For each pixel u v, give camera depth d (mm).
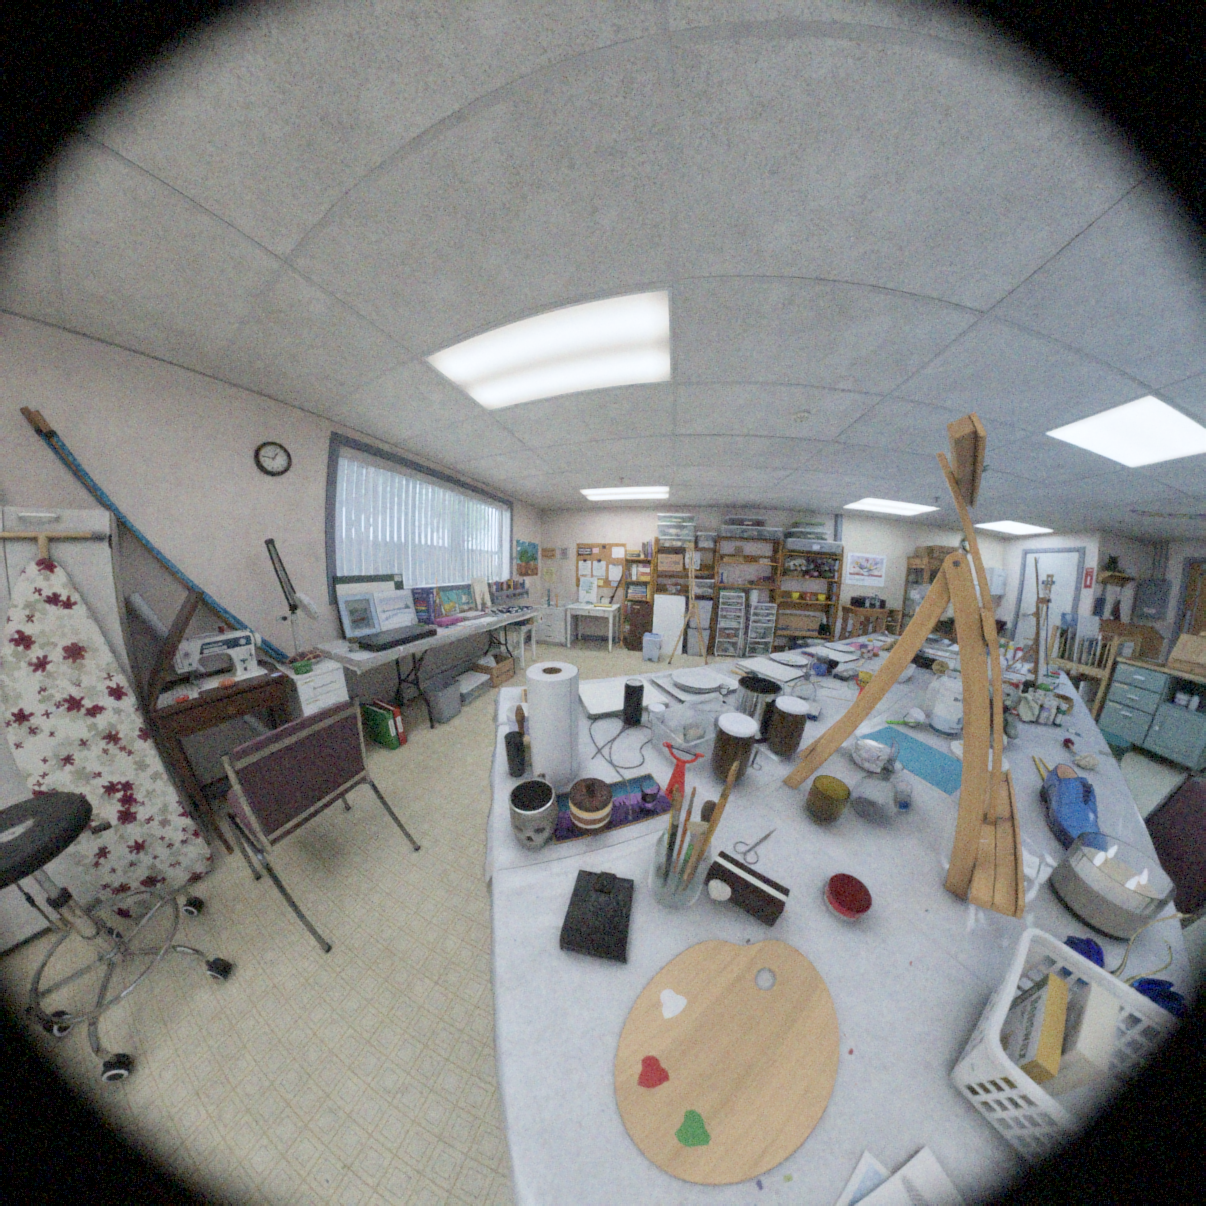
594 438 1901
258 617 1027
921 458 1327
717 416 1469
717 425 1579
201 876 380
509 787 537
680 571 3777
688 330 834
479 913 652
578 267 582
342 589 1509
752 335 798
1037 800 234
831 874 291
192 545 689
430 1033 284
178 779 518
